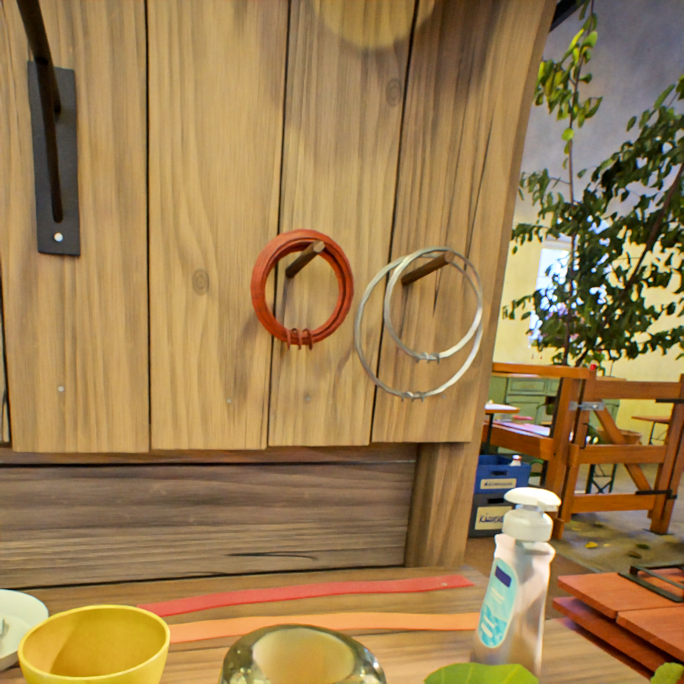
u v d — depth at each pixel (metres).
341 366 0.681
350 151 0.622
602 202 3.326
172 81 0.565
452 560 0.810
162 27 0.553
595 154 5.682
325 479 0.796
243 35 0.570
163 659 0.399
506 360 6.004
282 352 0.660
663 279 3.135
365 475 0.809
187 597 0.633
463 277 0.689
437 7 0.608
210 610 0.606
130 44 0.550
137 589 0.648
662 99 3.144
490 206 0.675
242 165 0.599
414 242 0.664
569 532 3.637
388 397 0.705
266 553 0.803
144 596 0.632
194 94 0.572
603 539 3.530
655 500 3.612
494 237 0.686
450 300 0.692
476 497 3.380
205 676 0.490
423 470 0.800
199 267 0.614
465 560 3.080
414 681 0.497
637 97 5.631
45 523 0.719
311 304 0.654
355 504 0.817
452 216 0.667
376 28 0.598
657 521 3.697
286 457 0.773
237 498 0.771
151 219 0.592
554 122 5.493
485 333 0.714
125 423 0.638
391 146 0.631
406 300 0.679
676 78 5.686
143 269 0.603
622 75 5.542
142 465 0.736
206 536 0.774
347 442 0.708
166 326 0.621
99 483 0.722
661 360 6.476
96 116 0.558
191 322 0.626
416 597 0.661
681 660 1.635
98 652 0.453
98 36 0.543
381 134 0.626
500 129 0.655
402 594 0.667
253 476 0.769
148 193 0.595
